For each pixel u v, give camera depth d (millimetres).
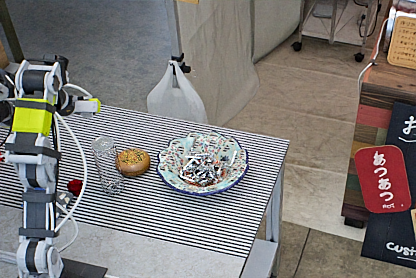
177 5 2075
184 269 1517
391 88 2009
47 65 1348
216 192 1616
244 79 3221
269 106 3145
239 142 1868
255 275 2089
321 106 3167
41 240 1319
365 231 2569
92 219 1618
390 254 2423
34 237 1324
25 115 1252
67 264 1479
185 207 1665
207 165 1709
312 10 3608
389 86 2017
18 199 1656
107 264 1517
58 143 1317
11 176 1717
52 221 1307
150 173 1753
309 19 3532
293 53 3512
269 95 3215
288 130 3015
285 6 3357
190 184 1690
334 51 3549
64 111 1411
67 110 1415
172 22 2004
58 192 1657
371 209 2305
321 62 3459
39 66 1308
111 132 1872
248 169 1689
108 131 1875
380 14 3883
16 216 1614
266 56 3477
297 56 3491
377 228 2360
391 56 2095
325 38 3426
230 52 2940
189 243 1576
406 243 2367
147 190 1704
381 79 2043
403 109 2022
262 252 2162
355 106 3180
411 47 2066
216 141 1774
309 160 2865
